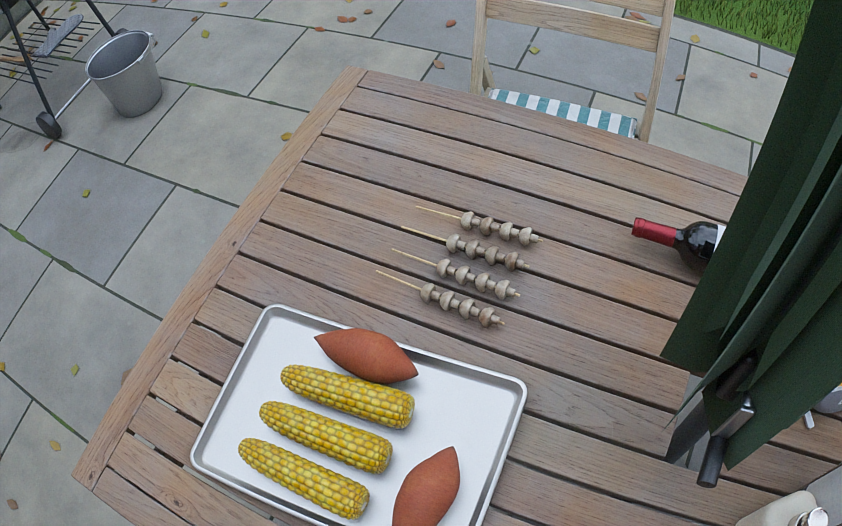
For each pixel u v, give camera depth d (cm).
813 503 56.0
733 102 205.9
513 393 80.3
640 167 99.3
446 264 89.5
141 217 202.3
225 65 243.2
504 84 219.1
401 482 75.2
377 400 76.6
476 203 98.4
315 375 79.9
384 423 77.0
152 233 197.7
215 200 202.5
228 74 239.5
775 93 207.3
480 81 147.6
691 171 97.8
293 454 75.1
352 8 255.5
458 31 239.0
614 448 74.7
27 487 149.4
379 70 229.7
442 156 104.4
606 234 92.8
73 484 150.0
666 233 85.9
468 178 101.3
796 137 38.3
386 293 91.0
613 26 127.2
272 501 73.4
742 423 55.8
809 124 36.8
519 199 98.0
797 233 40.9
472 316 87.5
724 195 94.6
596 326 84.7
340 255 95.4
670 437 74.4
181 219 199.6
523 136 105.3
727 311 57.1
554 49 228.0
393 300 90.2
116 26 277.2
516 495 73.0
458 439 77.7
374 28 245.3
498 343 84.8
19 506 145.8
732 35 227.7
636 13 237.8
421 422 79.5
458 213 97.6
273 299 92.3
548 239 93.3
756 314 45.6
